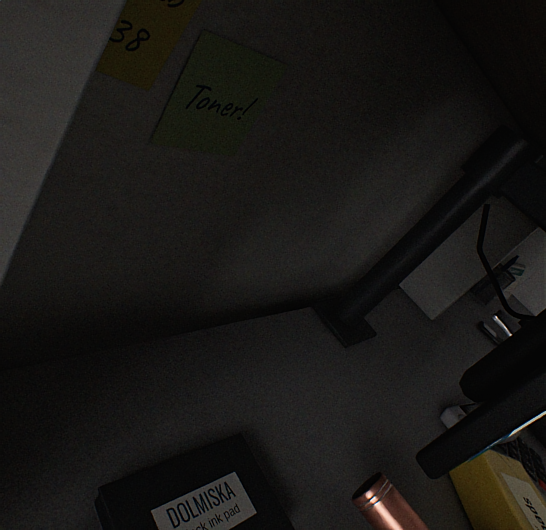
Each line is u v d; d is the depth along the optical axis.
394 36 0.322
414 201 0.627
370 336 0.594
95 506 0.249
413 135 0.465
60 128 0.065
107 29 0.058
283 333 0.492
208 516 0.269
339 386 0.480
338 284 0.720
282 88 0.295
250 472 0.312
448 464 0.237
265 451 0.355
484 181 0.461
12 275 0.279
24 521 0.228
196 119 0.270
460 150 0.581
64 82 0.060
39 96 0.060
